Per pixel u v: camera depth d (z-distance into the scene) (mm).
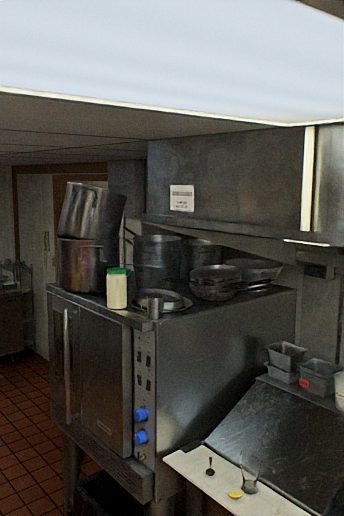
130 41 504
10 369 5159
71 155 2981
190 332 2091
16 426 3982
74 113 1006
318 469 1827
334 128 1185
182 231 1966
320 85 733
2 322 5035
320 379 2120
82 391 2435
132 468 2123
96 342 2269
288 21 436
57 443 3731
